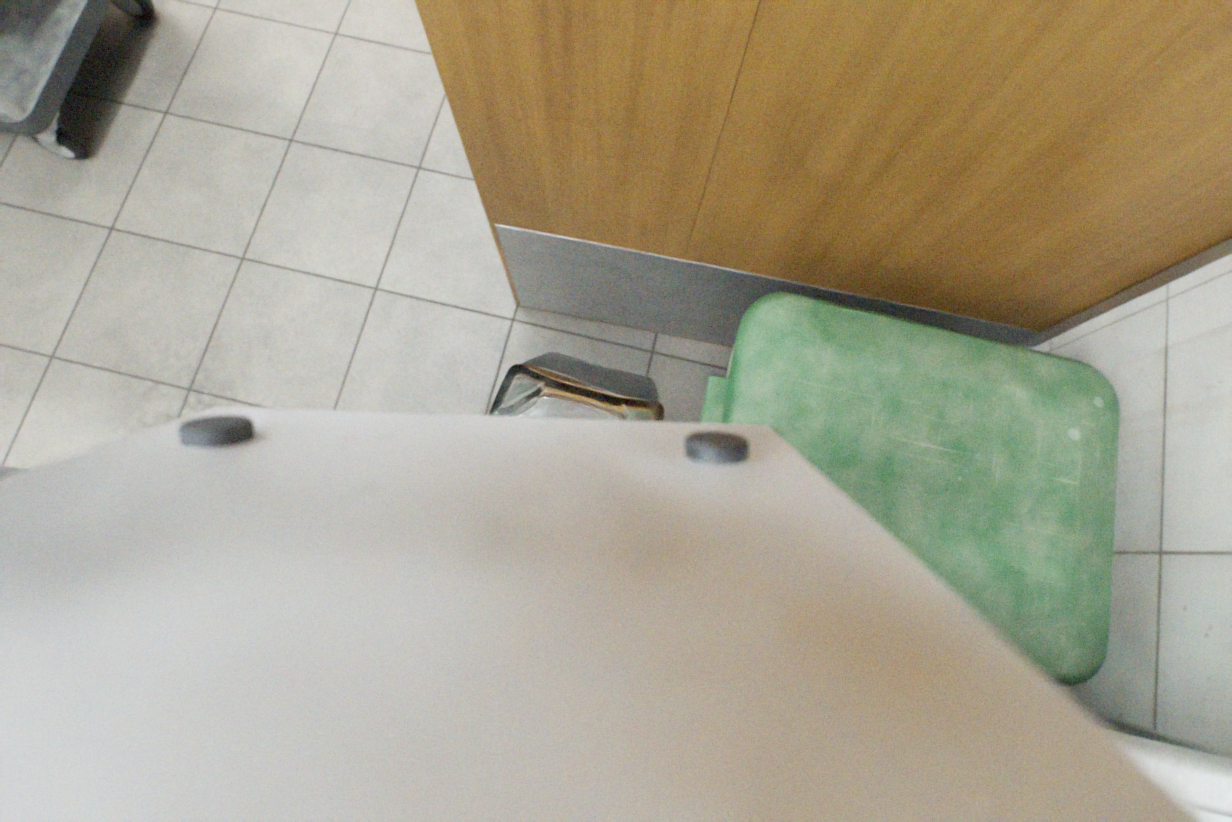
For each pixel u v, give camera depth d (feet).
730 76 1.960
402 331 4.306
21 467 4.007
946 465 2.060
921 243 2.645
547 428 0.224
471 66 2.136
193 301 4.302
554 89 2.171
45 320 4.234
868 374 2.122
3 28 4.087
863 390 2.108
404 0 4.927
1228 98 1.677
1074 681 1.987
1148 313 2.473
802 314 2.191
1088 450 2.097
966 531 2.013
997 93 1.817
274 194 4.506
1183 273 2.347
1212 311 2.186
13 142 4.529
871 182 2.324
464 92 2.274
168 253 4.375
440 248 4.454
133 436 0.191
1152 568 2.189
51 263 4.328
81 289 4.293
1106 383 2.192
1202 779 1.088
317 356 4.245
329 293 4.350
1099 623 1.991
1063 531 2.024
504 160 2.651
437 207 4.526
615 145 2.411
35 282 4.293
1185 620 2.021
